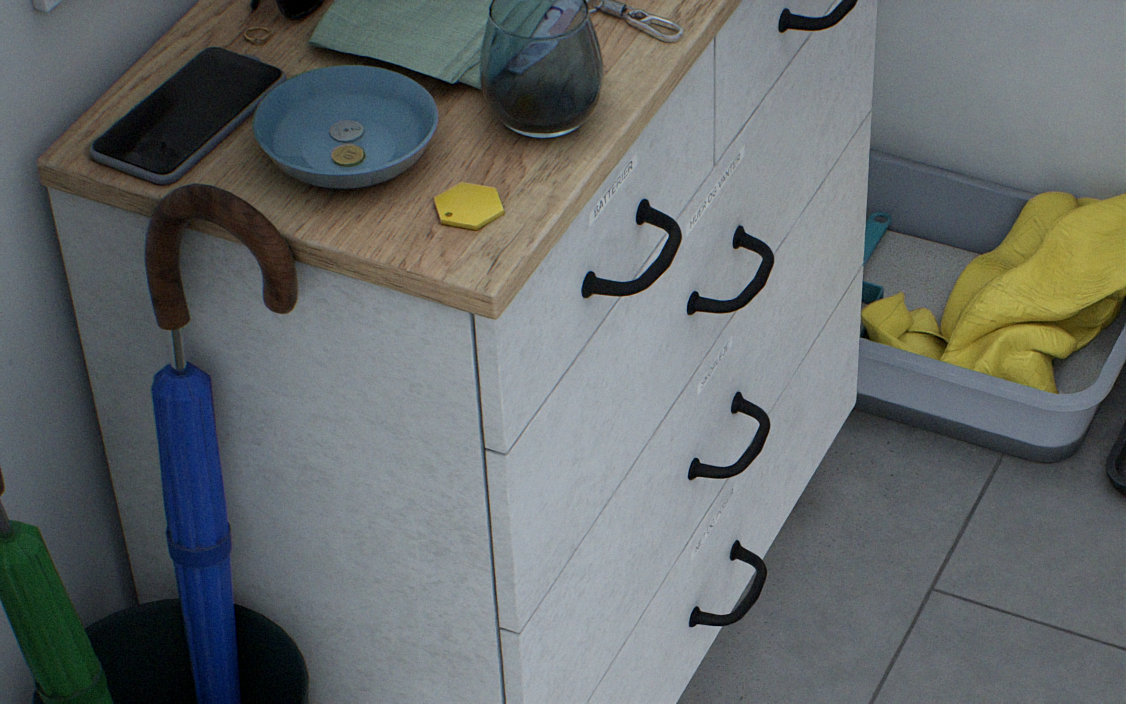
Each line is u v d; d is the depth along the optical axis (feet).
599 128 6.470
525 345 6.333
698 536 8.103
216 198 6.064
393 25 6.620
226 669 7.087
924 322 10.061
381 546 6.831
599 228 6.564
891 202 10.520
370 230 6.161
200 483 6.637
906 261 10.426
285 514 6.887
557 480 6.807
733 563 8.549
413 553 6.802
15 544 6.070
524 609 6.858
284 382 6.534
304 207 6.207
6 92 6.191
